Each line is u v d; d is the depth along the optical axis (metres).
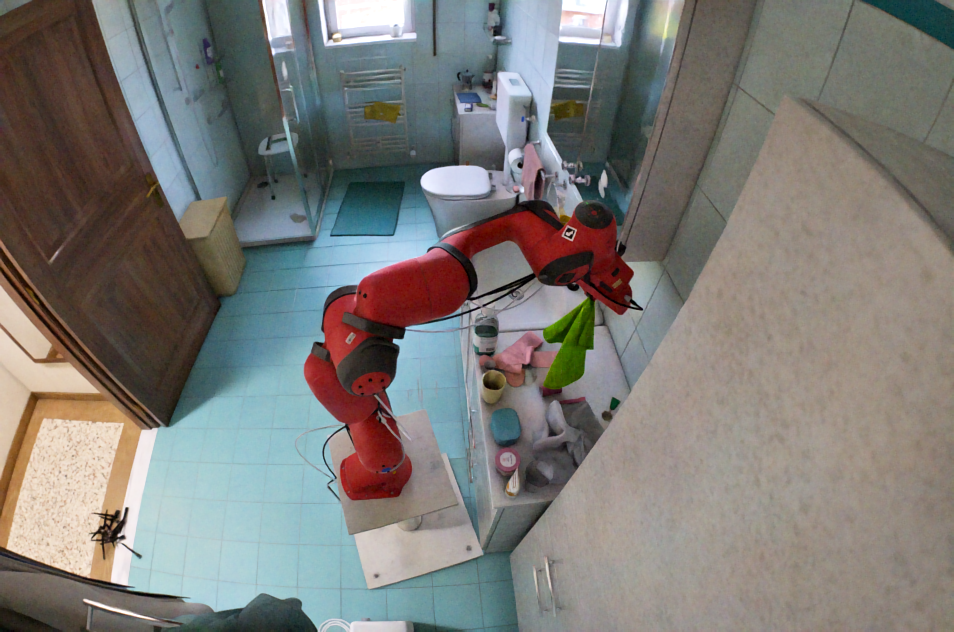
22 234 1.036
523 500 1.058
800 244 0.235
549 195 2.020
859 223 0.180
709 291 0.354
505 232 0.801
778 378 0.265
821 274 0.218
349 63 2.886
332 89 3.036
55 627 0.489
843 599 0.169
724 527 0.321
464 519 1.796
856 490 0.180
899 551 0.137
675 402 0.422
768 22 0.507
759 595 0.256
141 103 1.816
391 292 0.664
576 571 0.755
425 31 2.753
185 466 1.896
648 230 0.945
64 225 1.253
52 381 1.920
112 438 1.950
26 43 0.831
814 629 0.187
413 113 3.287
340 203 3.295
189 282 2.233
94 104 1.281
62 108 1.111
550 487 1.080
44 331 1.294
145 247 1.805
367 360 0.671
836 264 0.203
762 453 0.280
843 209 0.192
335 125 3.289
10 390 1.803
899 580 0.130
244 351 2.373
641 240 0.969
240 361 2.328
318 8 2.508
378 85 3.061
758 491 0.280
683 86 0.663
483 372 1.312
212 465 1.914
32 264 1.103
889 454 0.159
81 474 1.782
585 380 1.294
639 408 0.510
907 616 0.115
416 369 2.319
